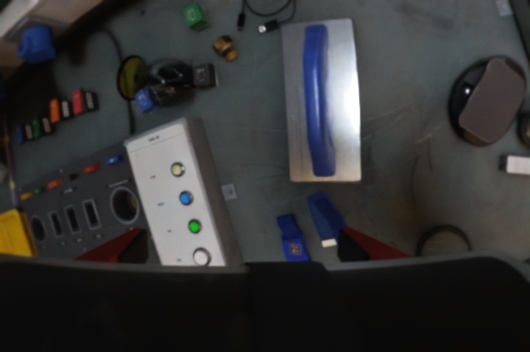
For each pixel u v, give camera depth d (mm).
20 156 706
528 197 416
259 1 490
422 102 447
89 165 574
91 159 571
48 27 442
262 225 543
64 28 471
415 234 476
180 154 500
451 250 463
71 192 600
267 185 530
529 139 370
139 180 530
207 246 511
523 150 410
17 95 684
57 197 616
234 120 530
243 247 559
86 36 594
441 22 419
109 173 562
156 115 570
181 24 532
